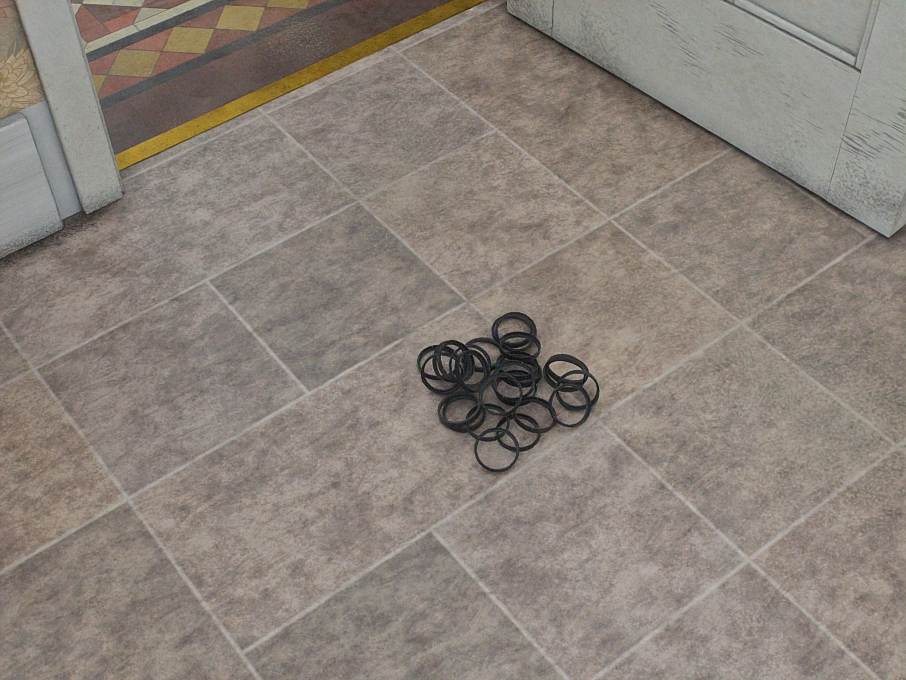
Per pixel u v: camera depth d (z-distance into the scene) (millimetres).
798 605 1380
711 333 1644
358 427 1553
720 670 1331
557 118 1941
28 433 1556
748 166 1859
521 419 1556
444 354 1562
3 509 1483
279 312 1683
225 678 1335
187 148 1910
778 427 1541
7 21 1570
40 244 1778
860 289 1691
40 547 1447
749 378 1593
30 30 1580
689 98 1896
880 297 1681
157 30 2114
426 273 1726
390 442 1537
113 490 1498
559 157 1881
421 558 1428
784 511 1461
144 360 1631
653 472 1500
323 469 1512
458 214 1803
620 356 1621
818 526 1446
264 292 1708
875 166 1694
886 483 1484
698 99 1883
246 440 1543
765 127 1810
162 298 1704
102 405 1583
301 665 1344
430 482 1497
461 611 1383
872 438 1527
